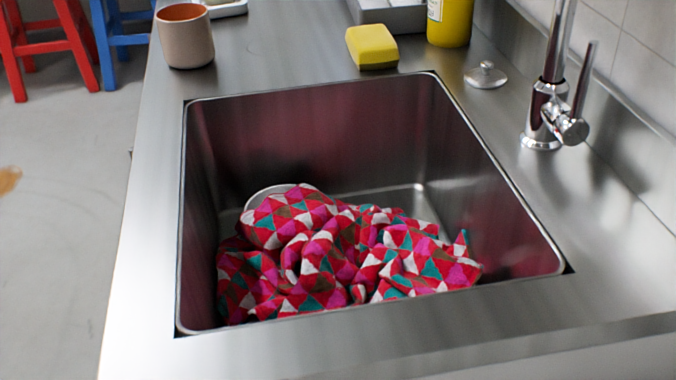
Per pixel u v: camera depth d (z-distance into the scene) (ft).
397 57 3.052
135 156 2.543
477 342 1.714
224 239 3.089
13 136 8.270
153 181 2.396
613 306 1.797
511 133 2.561
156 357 1.720
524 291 1.858
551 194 2.226
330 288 2.528
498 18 3.153
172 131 2.690
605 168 2.337
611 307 1.795
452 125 2.828
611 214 2.124
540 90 2.328
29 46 8.670
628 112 2.175
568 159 2.395
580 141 2.250
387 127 3.166
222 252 2.798
